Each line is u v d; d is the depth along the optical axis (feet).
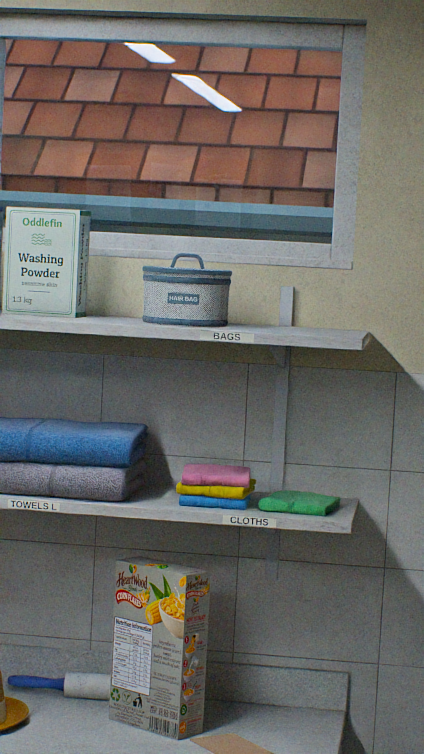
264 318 11.300
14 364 11.546
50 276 10.830
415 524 11.268
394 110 11.090
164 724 10.572
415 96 11.066
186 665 10.499
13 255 10.874
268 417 11.345
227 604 11.474
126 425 11.103
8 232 10.871
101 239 11.671
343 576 11.356
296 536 11.378
